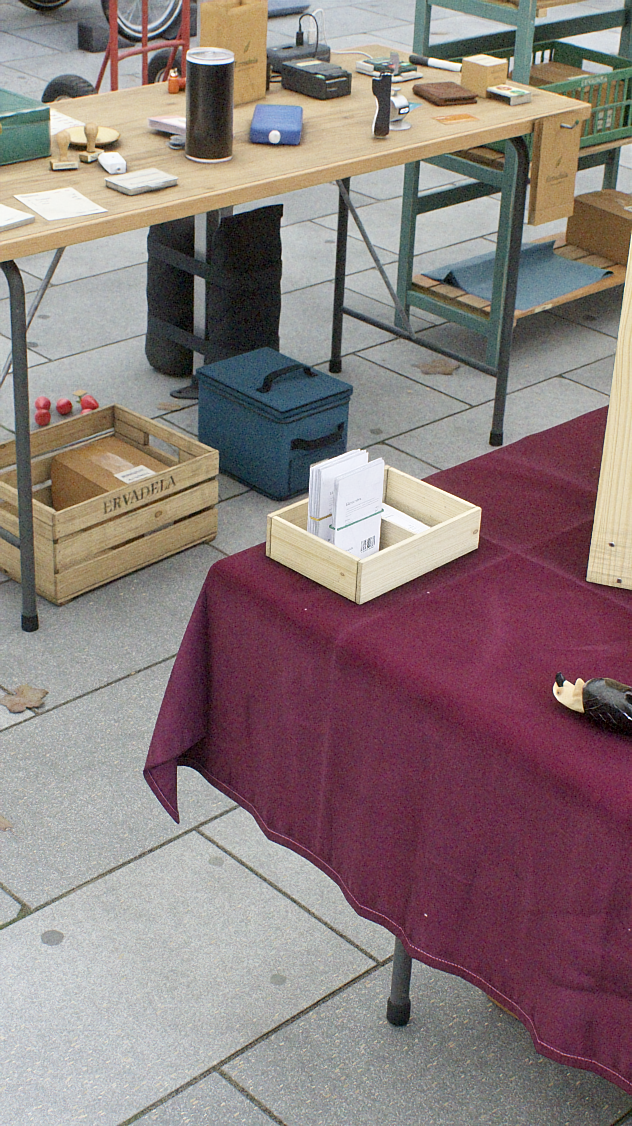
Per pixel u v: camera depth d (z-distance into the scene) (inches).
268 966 98.66
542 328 182.42
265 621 76.13
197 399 163.59
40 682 122.21
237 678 78.97
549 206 145.26
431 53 167.23
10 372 167.41
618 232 182.61
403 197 172.72
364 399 165.29
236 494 147.73
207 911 102.43
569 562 78.89
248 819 110.02
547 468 86.97
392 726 71.39
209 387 148.36
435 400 165.75
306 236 203.84
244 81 140.96
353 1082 91.46
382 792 72.68
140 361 170.81
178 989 96.81
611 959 66.29
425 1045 93.95
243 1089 90.83
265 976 97.96
